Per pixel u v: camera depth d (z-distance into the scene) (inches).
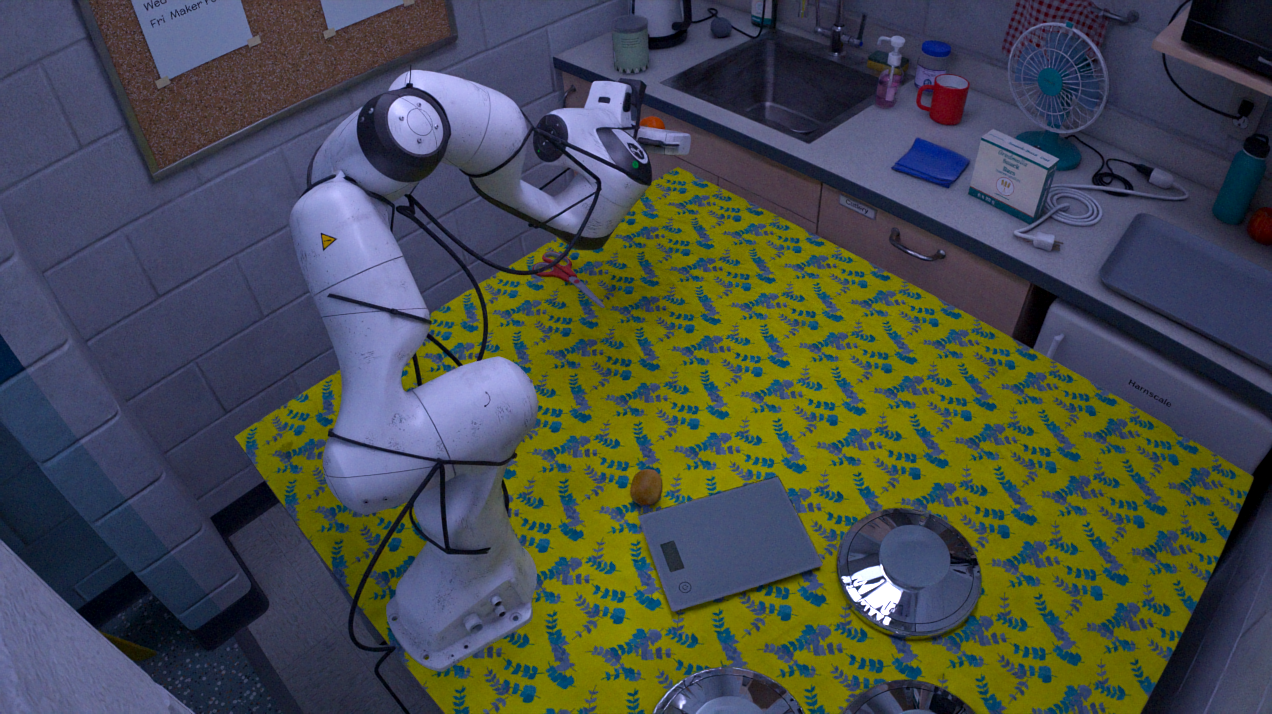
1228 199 56.59
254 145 66.13
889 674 39.13
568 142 40.48
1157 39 47.21
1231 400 48.08
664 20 82.02
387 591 44.37
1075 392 51.55
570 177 96.64
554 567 45.01
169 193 62.52
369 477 32.31
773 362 55.35
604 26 88.04
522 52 81.96
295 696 71.36
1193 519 43.62
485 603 40.93
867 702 37.39
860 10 80.53
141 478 60.43
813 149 67.41
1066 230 57.86
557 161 44.38
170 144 59.94
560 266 63.61
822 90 82.63
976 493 46.54
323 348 82.69
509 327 59.53
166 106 58.14
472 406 33.96
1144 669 37.54
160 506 63.04
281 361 79.53
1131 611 40.00
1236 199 56.02
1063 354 56.98
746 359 55.71
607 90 48.22
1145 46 60.50
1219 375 47.42
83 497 57.04
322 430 53.36
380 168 32.47
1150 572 41.52
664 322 58.88
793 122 85.32
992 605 41.29
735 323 58.35
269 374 79.18
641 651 41.10
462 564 39.23
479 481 36.04
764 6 80.99
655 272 63.02
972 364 54.02
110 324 63.90
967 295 62.13
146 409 70.39
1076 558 42.75
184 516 65.40
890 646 40.22
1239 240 56.23
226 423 78.04
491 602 40.79
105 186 58.09
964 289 62.05
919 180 63.37
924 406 51.66
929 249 62.60
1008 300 59.31
